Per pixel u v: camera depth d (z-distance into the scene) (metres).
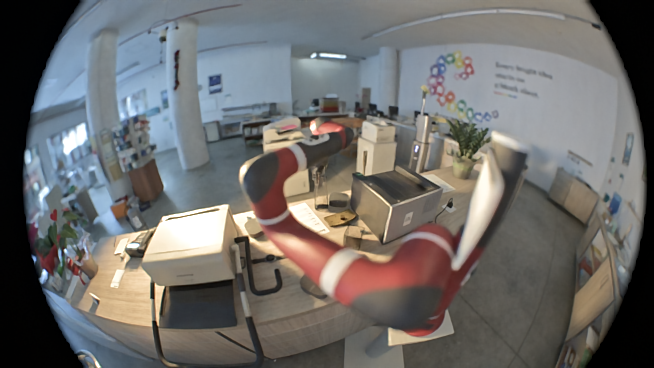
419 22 3.249
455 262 0.229
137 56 2.256
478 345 0.714
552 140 2.275
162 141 5.756
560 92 1.574
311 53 8.565
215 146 5.996
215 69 5.663
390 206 0.676
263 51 6.198
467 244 0.203
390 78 7.424
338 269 0.298
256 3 2.531
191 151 3.628
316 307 0.508
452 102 5.456
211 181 3.344
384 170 3.284
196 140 3.666
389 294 0.232
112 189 1.758
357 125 4.092
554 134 2.168
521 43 1.996
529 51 1.978
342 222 0.892
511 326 0.708
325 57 9.427
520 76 2.667
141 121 1.922
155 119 5.159
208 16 2.391
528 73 2.365
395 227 0.737
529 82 2.459
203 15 2.245
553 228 1.592
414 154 2.882
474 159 1.346
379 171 3.242
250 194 0.408
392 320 0.212
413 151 2.888
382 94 7.948
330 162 4.236
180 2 1.319
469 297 1.177
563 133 1.860
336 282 0.286
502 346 0.585
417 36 4.670
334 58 9.656
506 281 1.178
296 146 0.496
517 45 2.229
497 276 1.280
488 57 3.418
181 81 2.775
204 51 4.787
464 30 3.035
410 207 0.719
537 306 0.706
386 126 2.996
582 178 1.348
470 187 1.244
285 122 3.138
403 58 6.962
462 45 4.093
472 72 4.228
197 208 2.456
